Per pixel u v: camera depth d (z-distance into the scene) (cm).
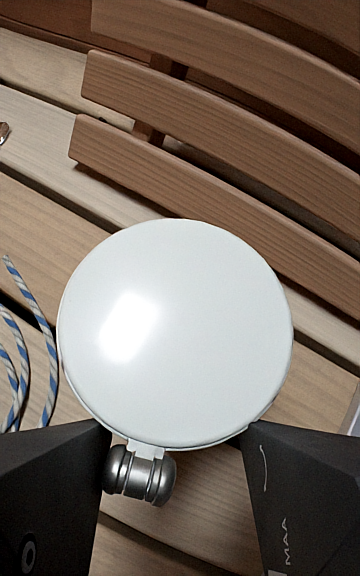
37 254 26.4
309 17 13.9
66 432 8.5
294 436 8.2
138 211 28.9
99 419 11.0
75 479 7.7
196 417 11.0
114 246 12.7
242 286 12.7
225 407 11.3
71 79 33.7
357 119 17.3
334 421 25.3
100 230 27.9
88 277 12.1
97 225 30.7
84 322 11.5
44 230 27.1
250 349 12.0
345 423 24.6
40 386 23.1
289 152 21.0
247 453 11.4
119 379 11.0
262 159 22.1
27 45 35.4
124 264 12.4
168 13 17.0
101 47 35.2
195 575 20.0
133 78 21.5
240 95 33.2
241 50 17.3
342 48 23.3
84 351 11.2
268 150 21.5
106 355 11.2
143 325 11.6
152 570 19.7
